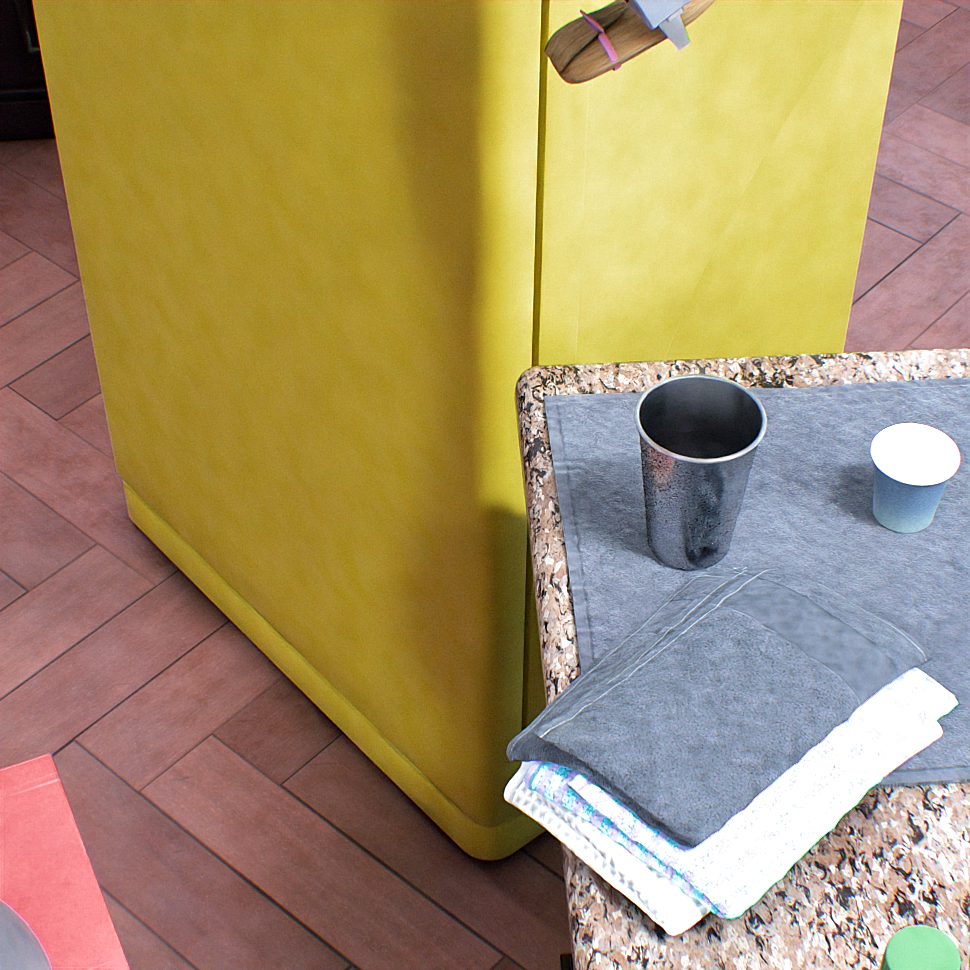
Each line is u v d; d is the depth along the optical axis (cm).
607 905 109.2
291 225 179.3
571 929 110.0
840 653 115.0
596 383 143.3
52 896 111.8
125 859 219.9
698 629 117.4
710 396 125.4
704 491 121.3
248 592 235.8
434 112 150.1
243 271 192.6
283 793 227.1
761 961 106.3
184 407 223.6
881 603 126.0
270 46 166.2
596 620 125.0
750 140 172.7
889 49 183.3
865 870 110.8
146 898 215.9
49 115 328.2
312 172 171.0
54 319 294.3
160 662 242.4
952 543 130.1
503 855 218.4
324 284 179.6
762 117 171.9
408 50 148.9
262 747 232.2
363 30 152.7
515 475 174.7
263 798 226.5
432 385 171.9
